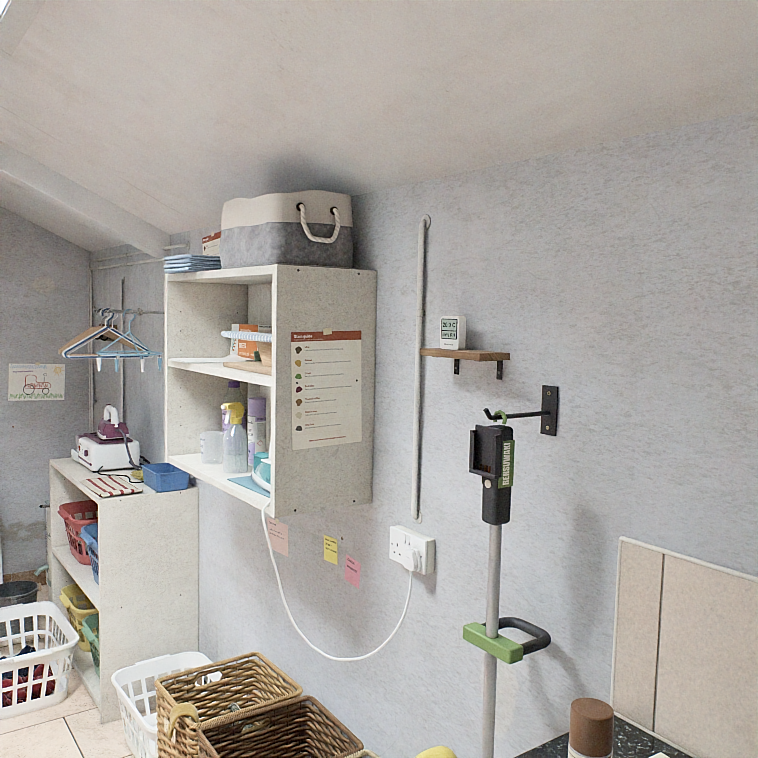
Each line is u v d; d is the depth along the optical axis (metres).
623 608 1.344
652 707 1.301
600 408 1.384
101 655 2.869
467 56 1.265
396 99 1.480
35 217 3.971
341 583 2.156
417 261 1.815
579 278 1.414
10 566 4.226
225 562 2.849
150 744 2.762
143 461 3.547
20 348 4.158
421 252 1.774
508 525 1.591
